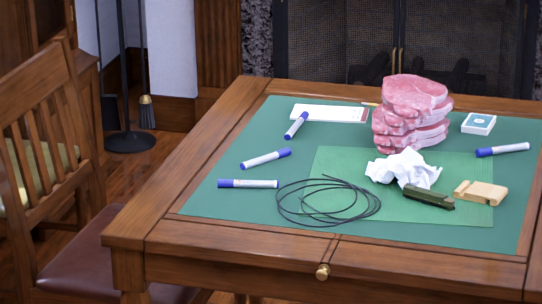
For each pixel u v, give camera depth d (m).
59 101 3.224
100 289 3.007
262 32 4.726
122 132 4.970
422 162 2.854
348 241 2.557
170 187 2.794
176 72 4.913
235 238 2.570
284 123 3.118
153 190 2.782
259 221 2.638
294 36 4.660
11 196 2.989
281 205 2.704
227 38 4.744
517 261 2.469
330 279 2.516
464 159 2.899
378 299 2.503
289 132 3.023
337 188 2.770
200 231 2.601
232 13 4.695
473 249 2.514
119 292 2.993
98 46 4.710
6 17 3.962
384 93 2.950
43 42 4.107
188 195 2.756
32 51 4.027
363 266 2.457
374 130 2.924
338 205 2.694
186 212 2.681
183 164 2.905
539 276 2.414
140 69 5.507
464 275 2.420
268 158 2.899
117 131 5.022
